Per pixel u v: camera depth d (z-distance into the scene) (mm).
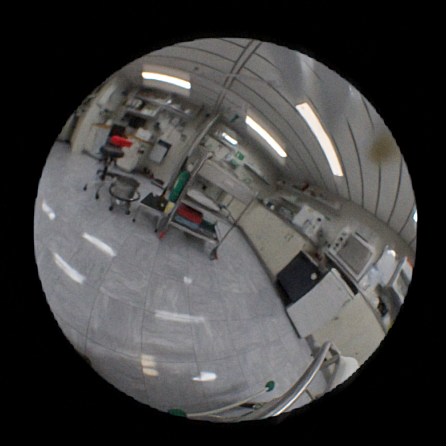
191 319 607
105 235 607
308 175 2009
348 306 621
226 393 186
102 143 1028
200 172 862
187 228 1110
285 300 1469
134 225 938
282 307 1271
